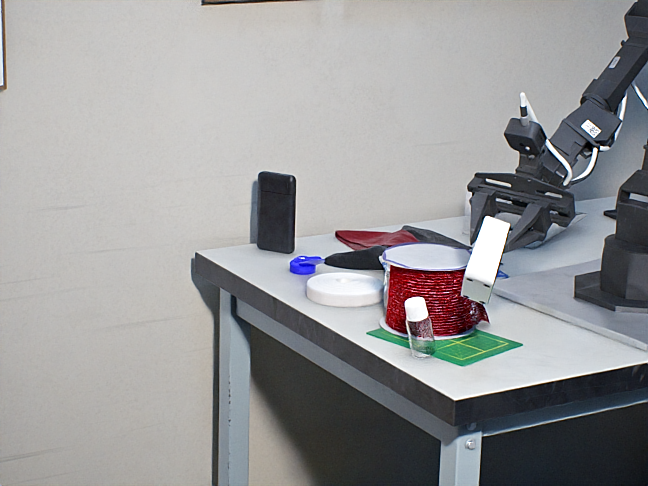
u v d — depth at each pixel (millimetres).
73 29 2596
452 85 2991
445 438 2217
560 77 3112
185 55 2706
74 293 2711
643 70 3211
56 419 2753
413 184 3002
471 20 2976
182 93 2720
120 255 2737
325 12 2819
